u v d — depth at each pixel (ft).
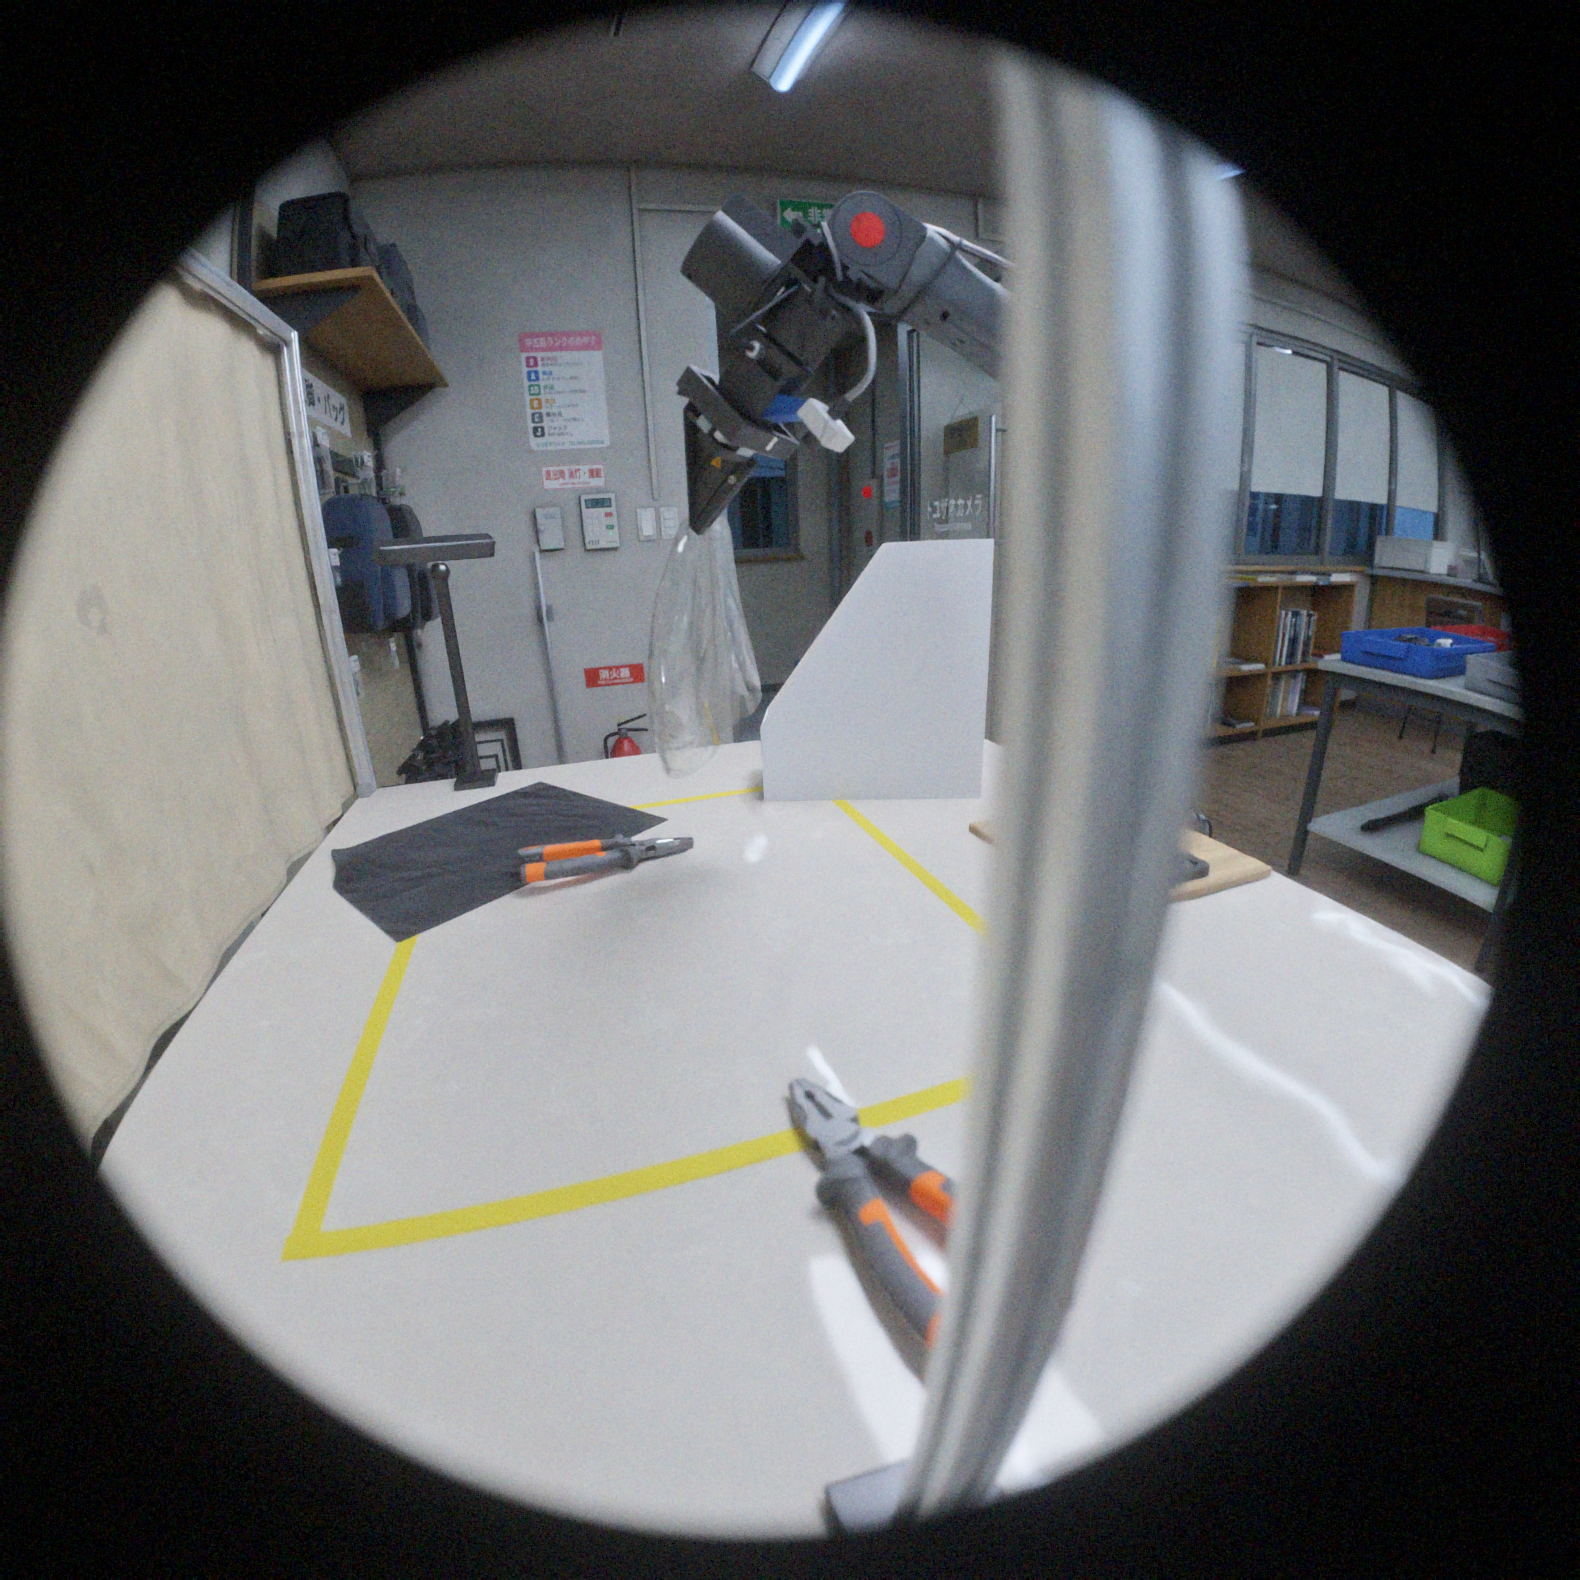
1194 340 0.216
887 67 5.390
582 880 2.274
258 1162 1.162
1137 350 0.208
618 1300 0.935
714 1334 0.883
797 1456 0.716
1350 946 1.611
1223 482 0.233
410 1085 1.381
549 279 7.352
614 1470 0.698
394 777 6.888
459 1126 1.272
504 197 6.935
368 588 5.293
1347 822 6.514
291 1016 1.605
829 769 2.821
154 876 1.562
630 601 8.728
